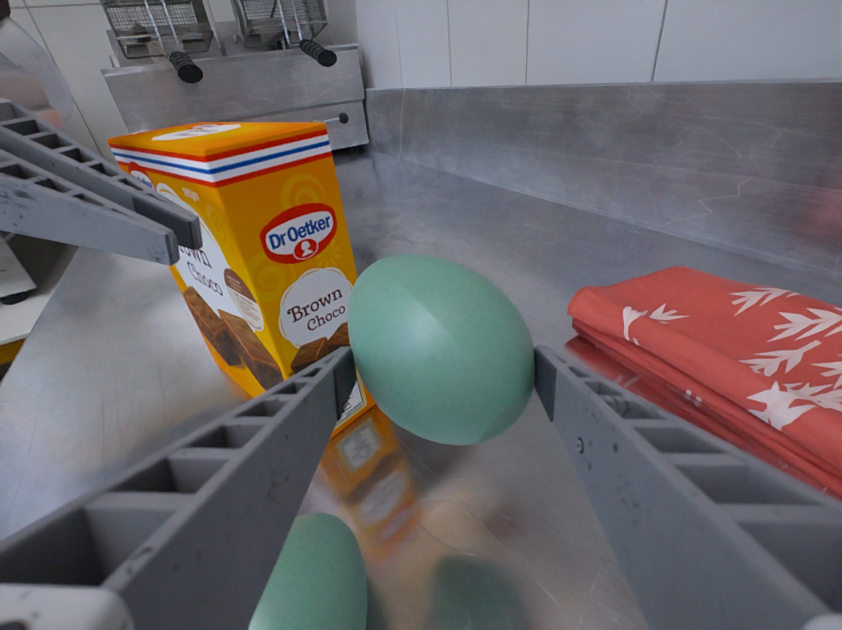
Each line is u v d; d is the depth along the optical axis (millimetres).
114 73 808
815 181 340
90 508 54
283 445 81
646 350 282
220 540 58
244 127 208
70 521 53
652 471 62
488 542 194
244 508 65
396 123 959
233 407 295
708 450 68
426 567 188
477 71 705
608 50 491
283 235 190
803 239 360
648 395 262
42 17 1031
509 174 671
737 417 231
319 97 1006
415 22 815
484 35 662
